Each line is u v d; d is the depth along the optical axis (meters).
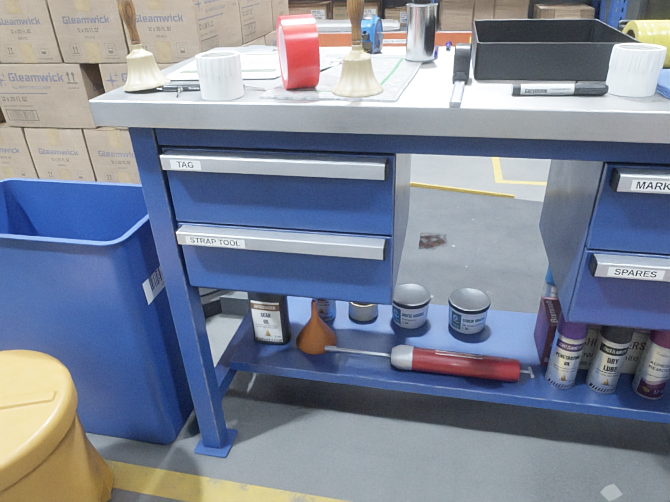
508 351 1.328
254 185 0.925
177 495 1.226
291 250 0.943
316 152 0.875
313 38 0.784
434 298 1.816
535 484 1.219
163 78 0.902
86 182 1.301
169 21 1.459
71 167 1.780
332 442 1.345
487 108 0.735
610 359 1.142
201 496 1.222
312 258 0.978
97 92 1.676
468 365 1.224
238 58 0.812
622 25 1.045
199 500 1.213
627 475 1.230
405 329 1.419
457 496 1.200
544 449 1.303
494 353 1.323
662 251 0.832
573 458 1.277
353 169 0.839
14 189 1.351
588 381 1.210
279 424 1.403
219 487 1.241
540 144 0.788
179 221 1.007
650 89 0.753
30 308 1.171
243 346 1.381
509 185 2.746
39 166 1.807
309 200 0.918
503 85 0.846
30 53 1.596
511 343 1.354
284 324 1.346
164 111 0.840
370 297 0.996
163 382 1.267
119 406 1.301
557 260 1.053
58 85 1.632
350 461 1.293
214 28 1.561
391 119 0.771
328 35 3.538
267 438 1.364
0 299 1.177
